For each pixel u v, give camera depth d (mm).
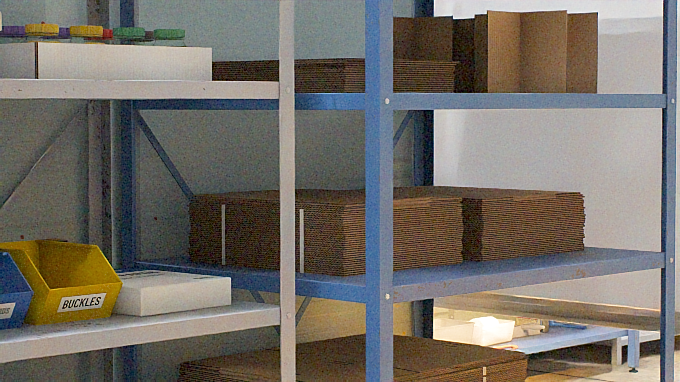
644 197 3673
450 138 4060
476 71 3442
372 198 2812
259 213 3155
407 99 2848
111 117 3236
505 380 3374
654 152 3650
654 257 3423
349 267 3012
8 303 2568
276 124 3648
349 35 3807
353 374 3144
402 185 3959
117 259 3340
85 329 2598
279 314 2865
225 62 3257
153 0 3383
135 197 3326
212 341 3535
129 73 2715
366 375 2840
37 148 3188
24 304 2596
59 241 2997
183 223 3463
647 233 3671
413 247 3140
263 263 3154
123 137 3293
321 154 3754
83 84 2542
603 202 3750
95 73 2663
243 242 3186
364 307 3877
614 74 3715
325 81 3079
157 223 3412
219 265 3220
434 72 3225
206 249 3264
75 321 2693
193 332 2724
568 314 3861
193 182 3479
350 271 3016
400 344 3525
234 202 3206
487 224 3286
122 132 3294
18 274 2616
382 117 2798
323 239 3037
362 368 3210
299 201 3093
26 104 3166
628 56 3687
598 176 3757
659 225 3648
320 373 3150
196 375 3271
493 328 7094
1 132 3127
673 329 3479
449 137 4062
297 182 3702
